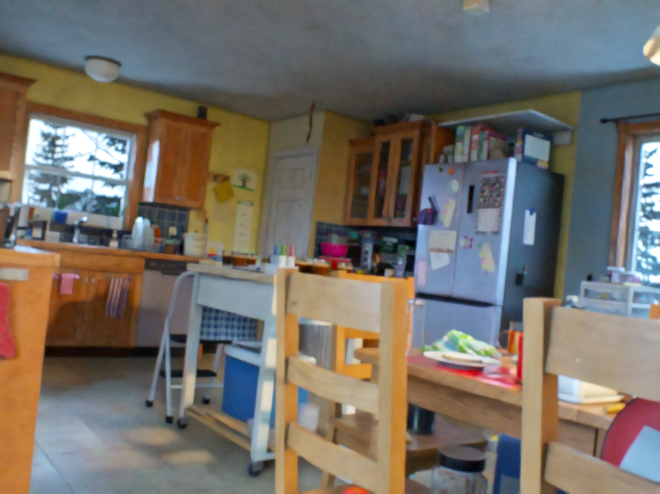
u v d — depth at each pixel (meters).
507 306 4.224
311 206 5.968
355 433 2.038
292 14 3.766
